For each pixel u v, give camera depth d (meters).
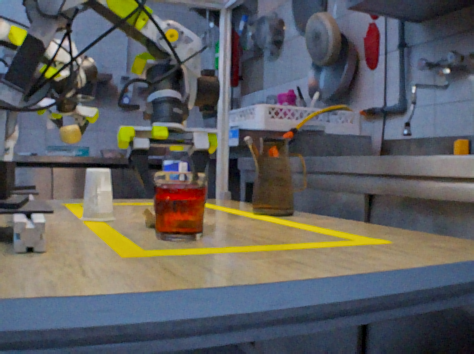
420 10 1.832
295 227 0.968
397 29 2.131
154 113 0.818
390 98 2.186
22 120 3.804
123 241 0.739
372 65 2.278
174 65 0.853
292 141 1.951
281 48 3.178
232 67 3.651
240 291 0.489
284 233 0.878
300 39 2.948
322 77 2.646
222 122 1.717
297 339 1.532
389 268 0.575
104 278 0.495
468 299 0.638
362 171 1.209
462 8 1.762
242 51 3.773
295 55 3.006
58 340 0.435
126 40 4.060
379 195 1.212
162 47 0.817
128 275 0.514
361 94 2.389
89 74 1.277
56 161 3.236
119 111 4.087
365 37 2.292
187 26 4.274
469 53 1.732
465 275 0.620
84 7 0.828
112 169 3.399
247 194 1.956
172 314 0.461
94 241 0.730
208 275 0.527
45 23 0.748
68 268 0.534
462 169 0.909
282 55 3.165
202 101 0.867
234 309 0.487
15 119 0.736
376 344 1.202
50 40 0.758
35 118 3.841
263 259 0.627
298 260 0.623
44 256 0.595
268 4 3.359
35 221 0.614
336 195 1.350
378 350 1.194
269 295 0.502
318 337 1.417
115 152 3.848
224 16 1.708
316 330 0.538
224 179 1.730
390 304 0.590
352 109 2.459
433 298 0.620
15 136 1.147
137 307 0.447
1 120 0.716
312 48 2.513
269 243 0.760
